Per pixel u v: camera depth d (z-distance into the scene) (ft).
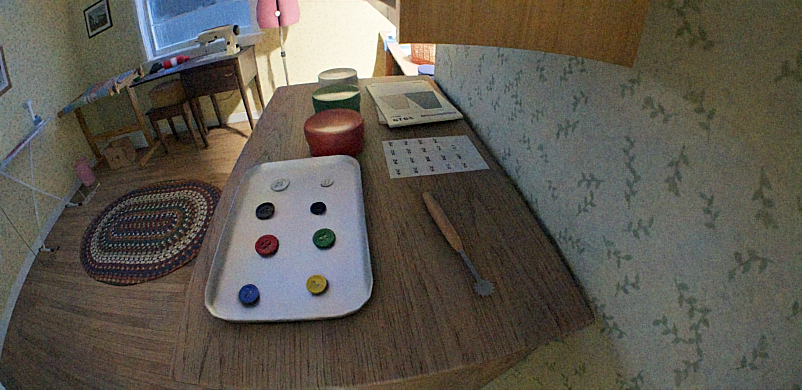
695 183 0.433
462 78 1.798
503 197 1.184
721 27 0.281
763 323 0.203
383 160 1.368
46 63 3.046
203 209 4.997
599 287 0.771
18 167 2.393
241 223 0.994
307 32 7.018
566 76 0.852
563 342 0.944
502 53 1.250
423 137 1.553
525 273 0.882
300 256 0.899
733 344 0.267
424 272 0.887
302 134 1.553
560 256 0.990
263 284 0.799
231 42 5.805
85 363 1.863
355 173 1.249
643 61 0.530
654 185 0.559
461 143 1.514
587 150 0.810
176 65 5.699
